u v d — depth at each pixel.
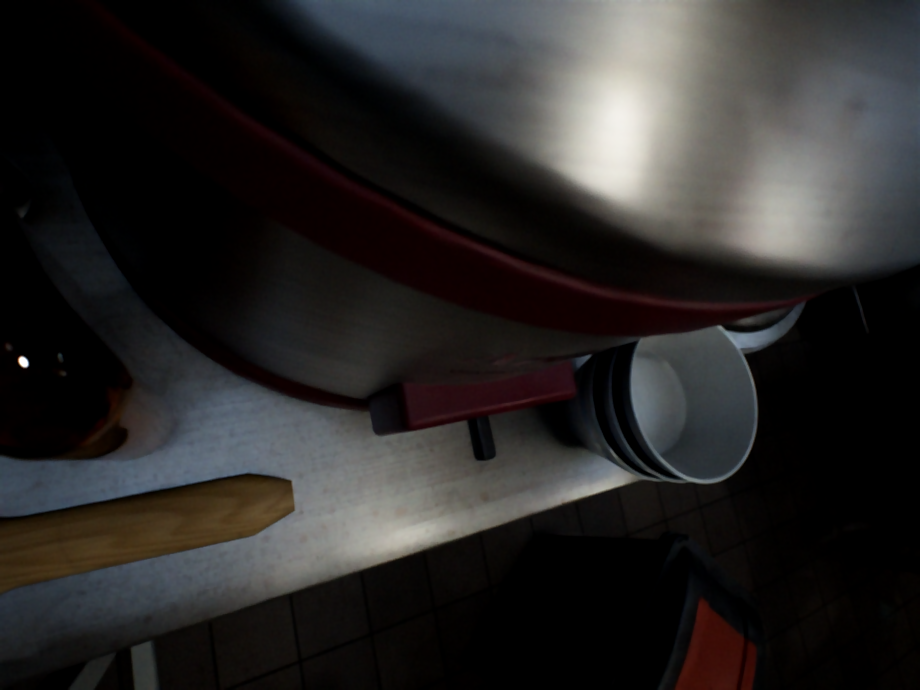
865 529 1.891
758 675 0.894
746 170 0.079
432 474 0.355
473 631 1.196
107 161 0.131
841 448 1.769
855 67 0.079
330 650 1.061
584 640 0.986
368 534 0.329
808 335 1.989
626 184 0.074
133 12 0.069
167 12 0.065
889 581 1.888
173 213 0.133
